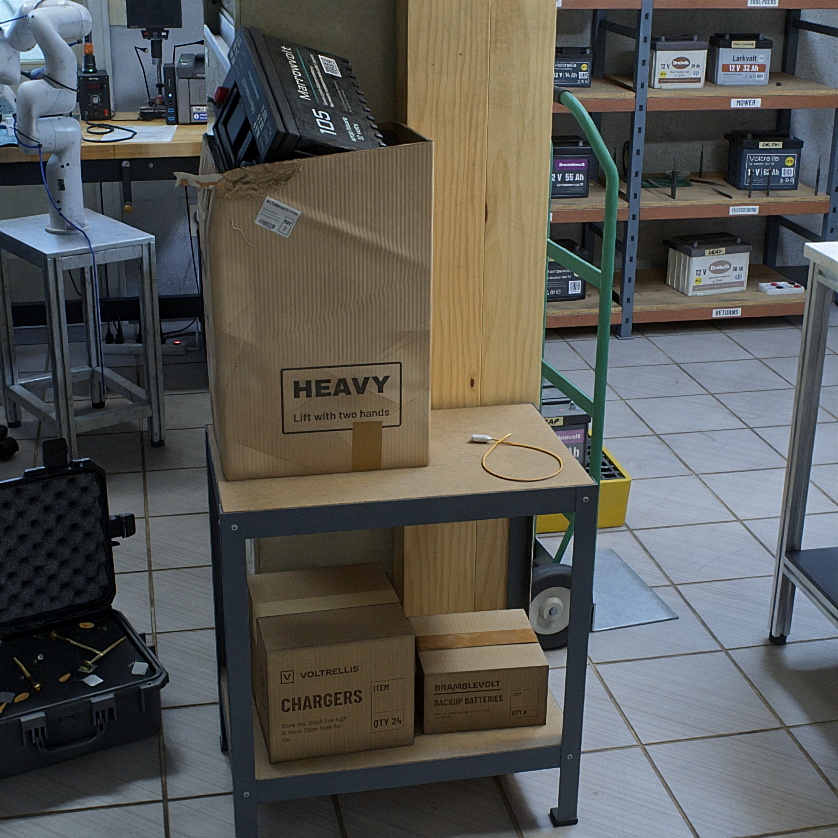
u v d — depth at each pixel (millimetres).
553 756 2395
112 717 2612
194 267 4978
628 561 3402
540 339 2522
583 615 2299
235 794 2287
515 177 2401
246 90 2141
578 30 5093
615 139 5275
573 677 2340
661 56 4771
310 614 2359
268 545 2686
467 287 2453
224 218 2054
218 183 2028
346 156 2058
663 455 4029
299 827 2439
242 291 2100
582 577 2271
